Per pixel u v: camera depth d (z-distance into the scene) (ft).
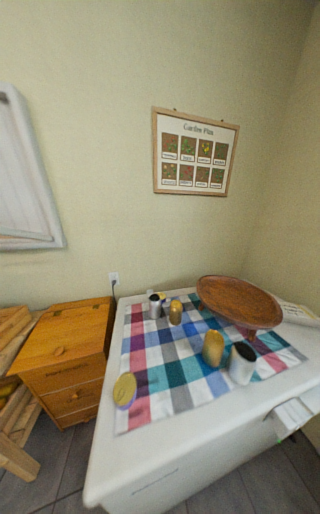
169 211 2.403
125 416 0.969
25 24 1.303
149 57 1.613
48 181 1.778
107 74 1.573
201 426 0.925
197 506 1.771
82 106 1.616
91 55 1.487
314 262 2.062
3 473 1.997
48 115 1.569
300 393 1.123
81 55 1.468
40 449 2.203
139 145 1.916
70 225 2.061
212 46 1.729
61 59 1.441
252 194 2.742
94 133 1.737
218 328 1.739
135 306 2.166
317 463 2.082
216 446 1.057
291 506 1.772
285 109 2.279
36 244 1.898
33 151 1.541
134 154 1.940
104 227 2.206
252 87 2.024
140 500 1.049
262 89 2.071
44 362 1.649
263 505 1.778
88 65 1.508
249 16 1.717
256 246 3.035
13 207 1.768
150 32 1.541
